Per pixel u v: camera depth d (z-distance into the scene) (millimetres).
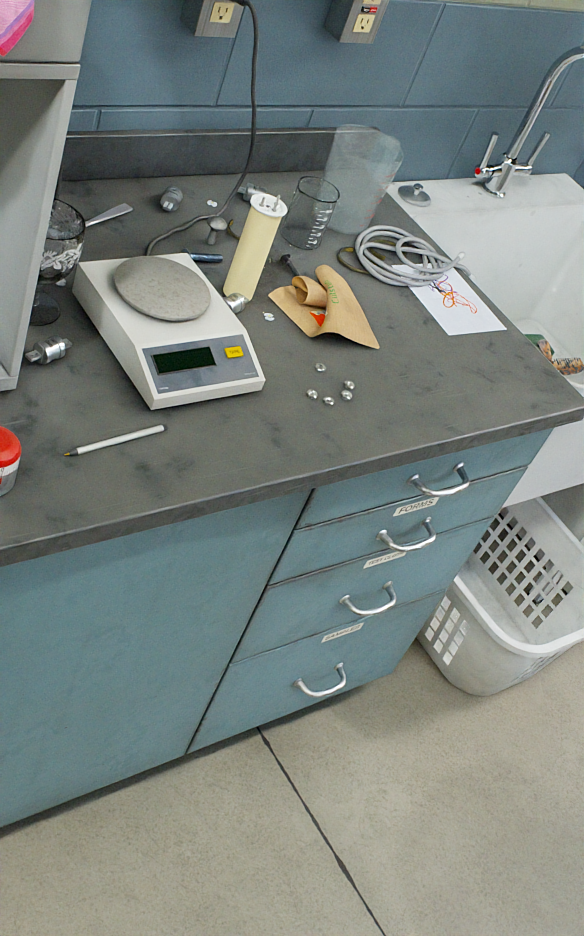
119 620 1485
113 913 1848
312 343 1607
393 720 2316
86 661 1520
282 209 1538
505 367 1727
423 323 1740
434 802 2206
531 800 2286
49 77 1042
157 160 1764
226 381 1437
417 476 1642
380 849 2094
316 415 1494
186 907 1895
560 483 2147
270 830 2048
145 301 1433
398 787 2204
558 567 2521
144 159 1748
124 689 1649
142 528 1288
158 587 1476
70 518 1229
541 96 2090
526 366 1748
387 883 2049
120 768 1865
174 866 1939
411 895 2047
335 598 1823
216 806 2047
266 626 1757
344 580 1789
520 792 2291
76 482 1270
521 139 2152
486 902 2087
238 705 1942
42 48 1015
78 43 1032
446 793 2231
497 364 1726
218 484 1342
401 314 1738
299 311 1639
